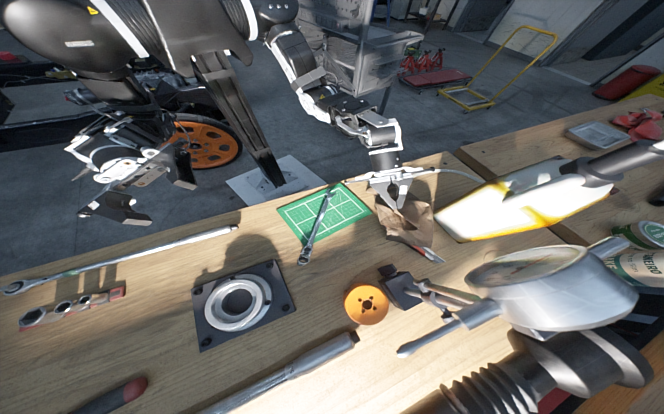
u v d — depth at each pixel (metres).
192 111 1.363
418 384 0.288
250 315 0.295
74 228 1.193
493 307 0.092
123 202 0.251
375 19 4.245
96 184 1.389
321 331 0.319
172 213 1.285
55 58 0.260
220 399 0.269
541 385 0.213
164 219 1.257
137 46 0.289
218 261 0.376
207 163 1.457
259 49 2.961
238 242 0.399
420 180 0.523
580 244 0.455
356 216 0.445
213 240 0.399
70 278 0.346
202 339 0.299
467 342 0.320
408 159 1.699
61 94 2.016
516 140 0.649
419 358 0.305
